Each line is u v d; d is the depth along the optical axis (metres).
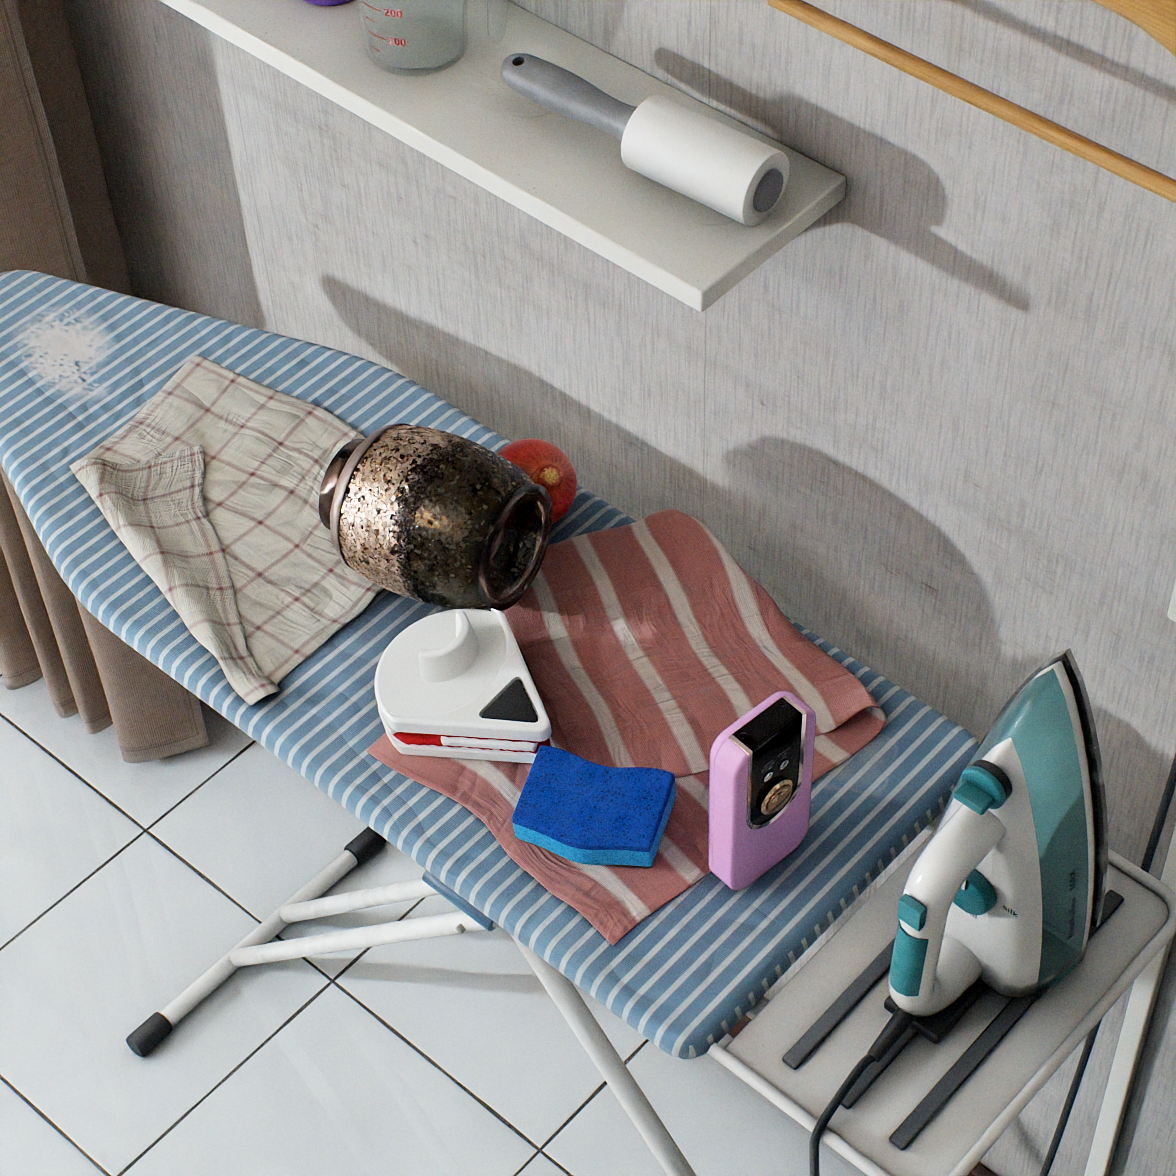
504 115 1.653
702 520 1.973
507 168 1.615
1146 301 1.479
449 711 1.690
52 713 2.809
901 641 1.879
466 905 1.703
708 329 1.809
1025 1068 1.561
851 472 1.792
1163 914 1.636
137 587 1.835
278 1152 2.429
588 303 1.900
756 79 1.605
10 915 2.626
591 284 1.881
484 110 1.657
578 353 1.953
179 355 2.005
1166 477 1.560
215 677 1.774
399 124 1.653
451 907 2.615
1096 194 1.455
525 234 1.904
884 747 1.715
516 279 1.951
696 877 1.643
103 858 2.672
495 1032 2.512
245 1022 2.529
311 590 1.828
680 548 1.835
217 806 2.714
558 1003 2.087
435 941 2.587
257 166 2.133
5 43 2.036
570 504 1.834
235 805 2.714
